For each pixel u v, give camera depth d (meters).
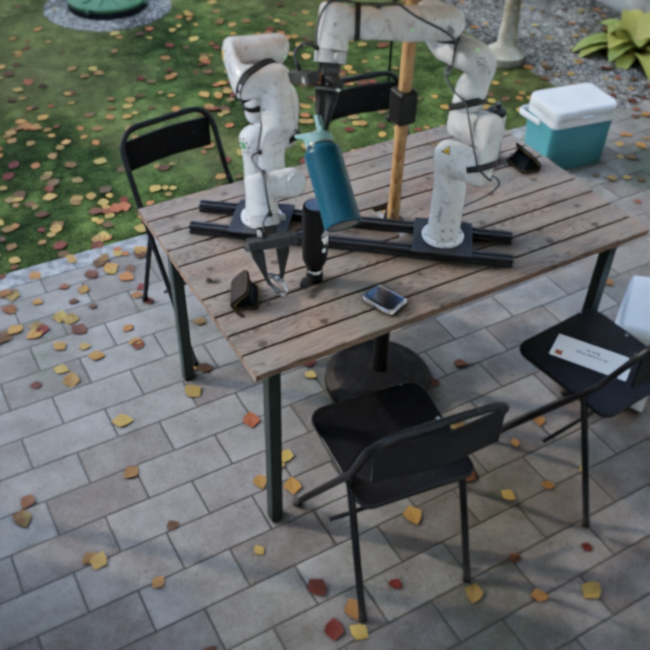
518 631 2.430
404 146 2.496
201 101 4.825
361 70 5.179
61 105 4.749
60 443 2.911
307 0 6.013
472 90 2.232
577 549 2.641
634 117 4.792
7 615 2.429
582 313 2.791
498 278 2.466
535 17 5.875
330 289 2.409
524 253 2.563
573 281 3.657
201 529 2.663
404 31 2.050
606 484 2.835
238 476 2.823
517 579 2.556
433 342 3.342
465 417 1.987
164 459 2.870
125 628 2.408
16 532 2.639
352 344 2.262
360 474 2.268
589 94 4.250
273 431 2.401
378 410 2.444
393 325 2.304
